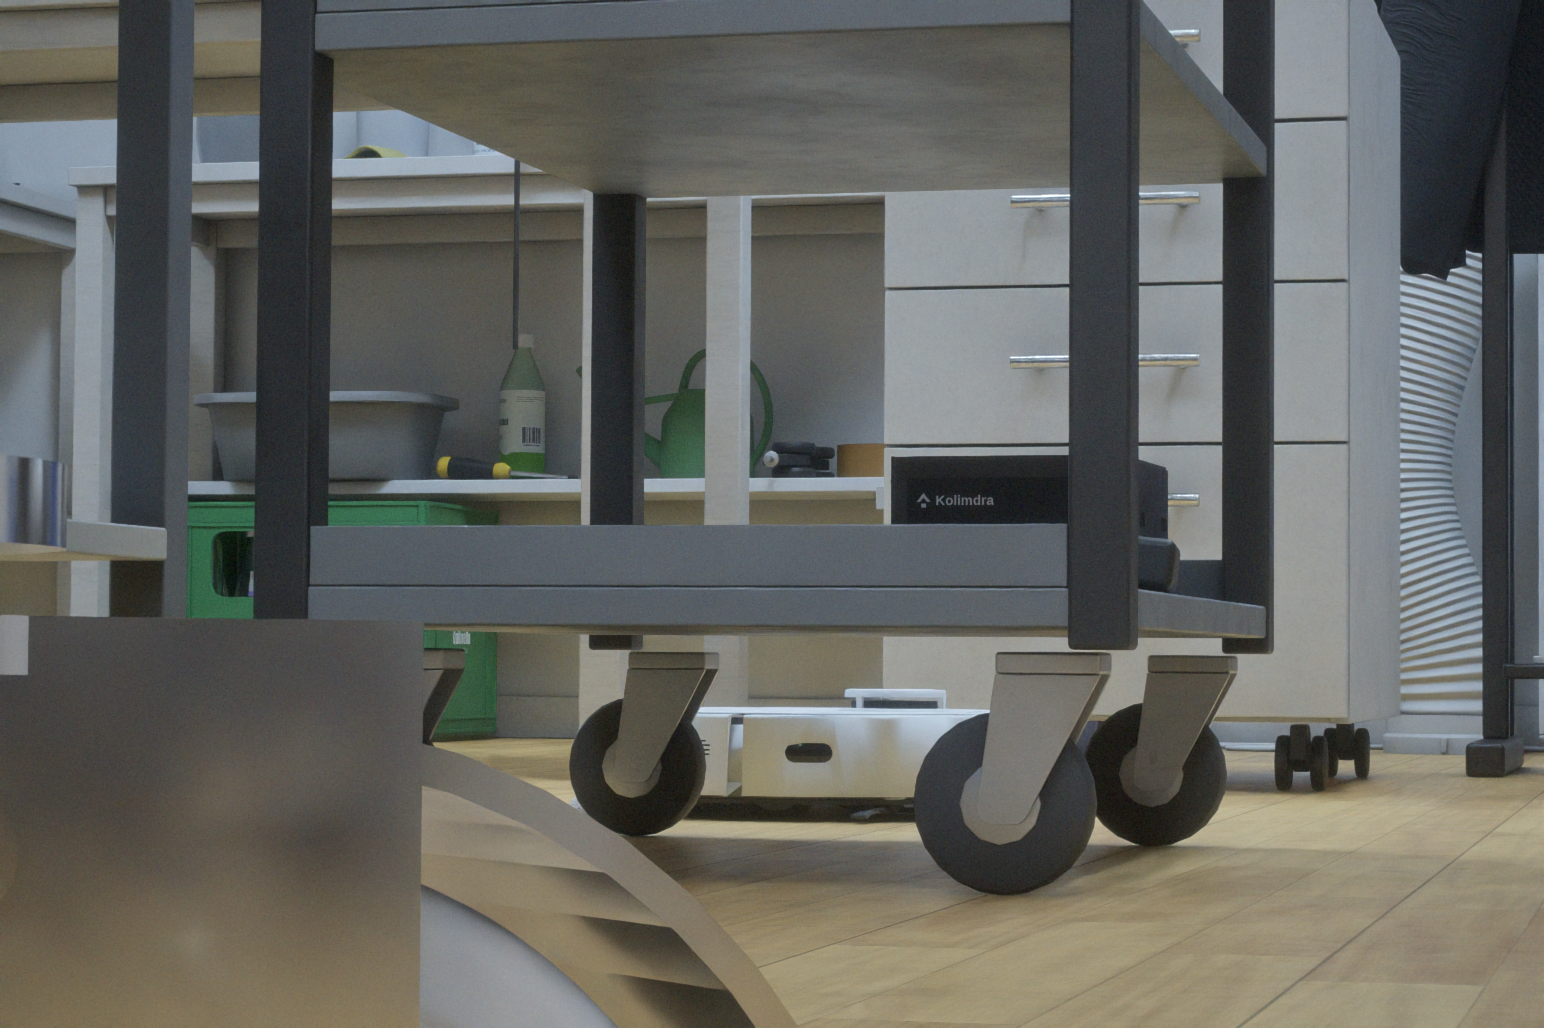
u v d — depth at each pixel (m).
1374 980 1.299
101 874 0.248
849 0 1.757
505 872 0.289
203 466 5.285
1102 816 2.246
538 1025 0.275
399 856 0.260
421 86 1.934
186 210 2.473
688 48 1.808
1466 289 4.649
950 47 1.800
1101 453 1.715
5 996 0.244
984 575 1.728
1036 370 3.237
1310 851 2.193
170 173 2.448
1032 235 3.243
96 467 4.908
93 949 0.247
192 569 4.924
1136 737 2.242
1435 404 4.652
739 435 3.830
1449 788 3.336
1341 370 3.169
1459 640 4.612
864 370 5.097
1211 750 2.231
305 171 1.822
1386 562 3.539
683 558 1.766
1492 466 3.871
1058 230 3.237
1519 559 4.860
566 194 4.765
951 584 1.732
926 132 2.089
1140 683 3.201
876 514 5.084
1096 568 1.713
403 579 1.802
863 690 2.676
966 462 2.138
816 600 1.749
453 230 5.206
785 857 2.085
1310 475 3.172
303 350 1.818
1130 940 1.479
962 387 3.253
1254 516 2.261
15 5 3.569
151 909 0.250
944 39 1.777
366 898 0.258
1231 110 2.101
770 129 2.082
